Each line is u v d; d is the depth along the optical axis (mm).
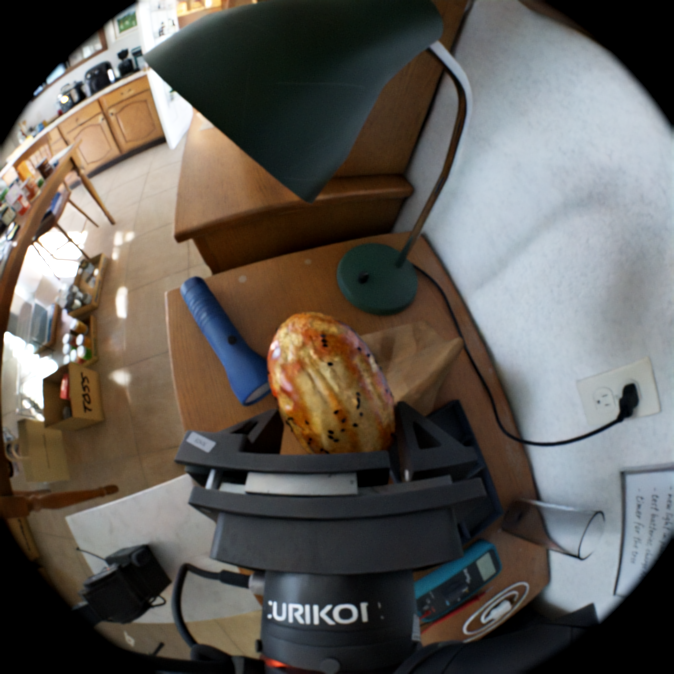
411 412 126
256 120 57
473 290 384
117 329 1005
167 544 268
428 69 213
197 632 461
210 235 369
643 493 98
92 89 645
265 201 350
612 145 92
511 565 236
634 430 136
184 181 356
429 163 364
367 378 117
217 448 84
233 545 55
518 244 268
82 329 909
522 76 132
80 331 898
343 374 110
